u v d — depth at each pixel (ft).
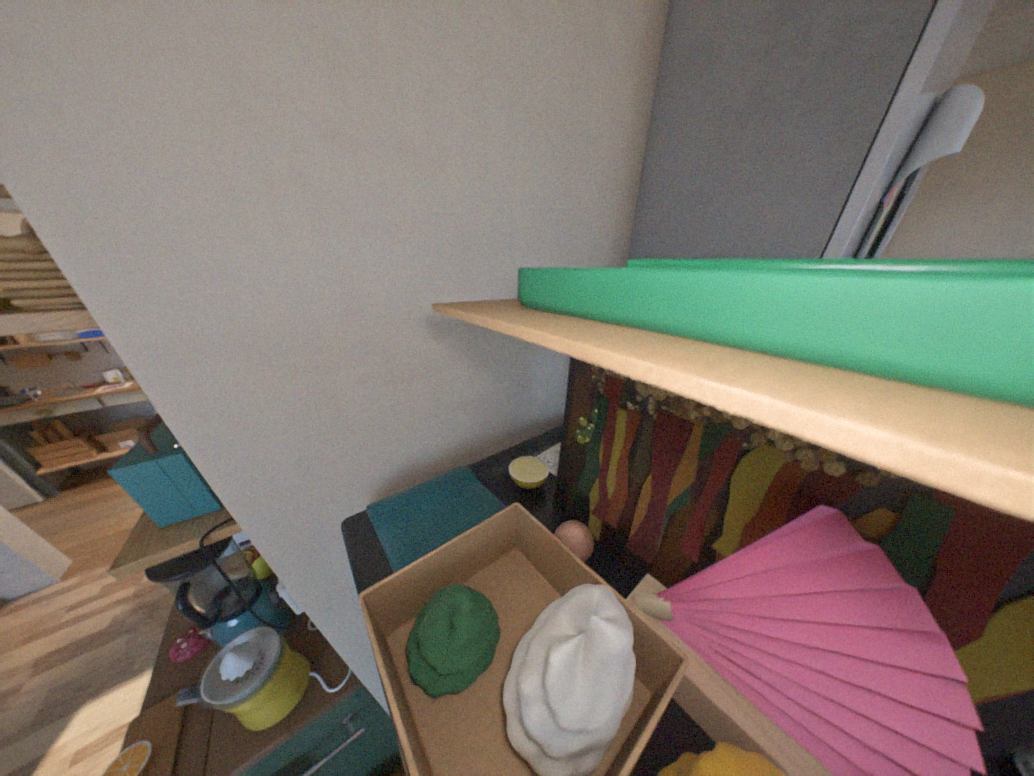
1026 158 3.831
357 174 0.835
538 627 0.559
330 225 0.846
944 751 0.345
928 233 4.711
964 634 0.351
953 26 0.797
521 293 0.497
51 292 0.843
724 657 0.568
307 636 2.368
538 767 0.462
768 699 0.500
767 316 0.226
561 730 0.420
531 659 0.458
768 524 0.527
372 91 0.777
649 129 1.481
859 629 0.419
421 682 0.590
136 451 1.282
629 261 0.472
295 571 1.230
